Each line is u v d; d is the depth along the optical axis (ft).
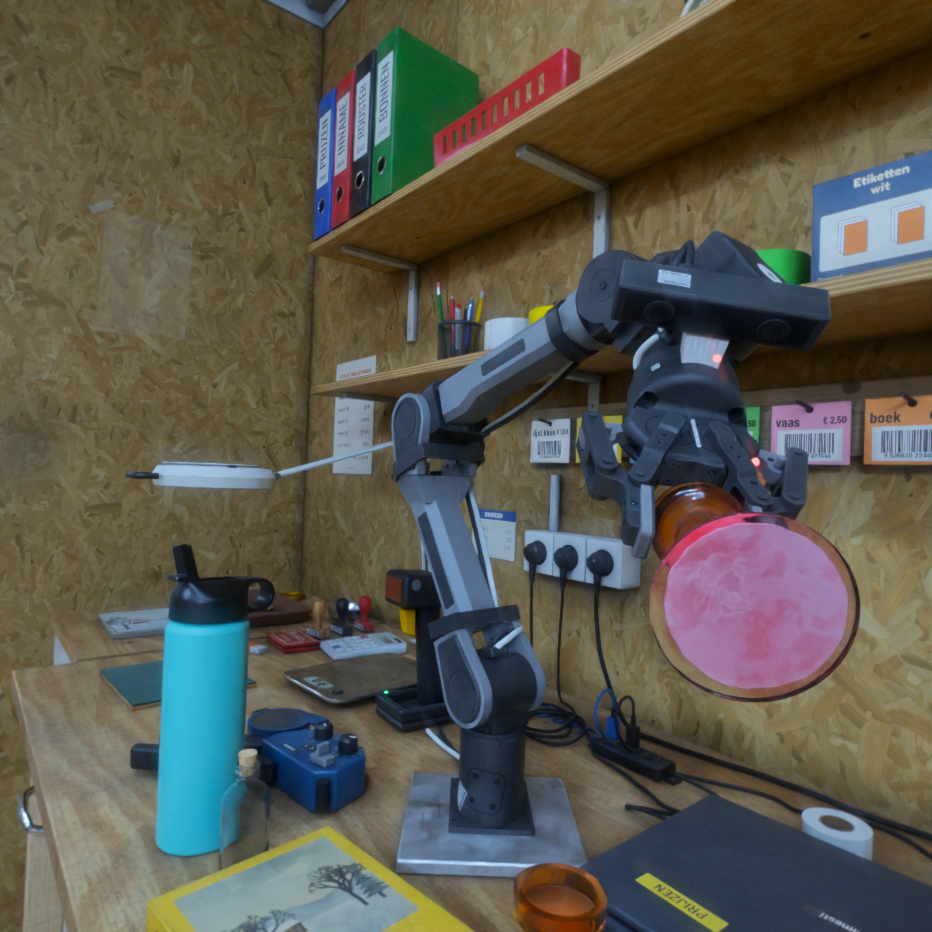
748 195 2.802
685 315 1.298
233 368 5.821
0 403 4.769
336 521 5.708
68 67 5.015
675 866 1.715
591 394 3.404
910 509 2.279
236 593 1.940
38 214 4.904
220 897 1.525
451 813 2.028
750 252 1.492
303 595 5.635
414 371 3.624
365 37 5.648
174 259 5.505
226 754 1.890
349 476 5.553
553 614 3.609
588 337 1.768
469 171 3.337
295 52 6.157
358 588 5.351
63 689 3.172
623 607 3.235
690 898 1.584
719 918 1.513
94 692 3.147
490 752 1.968
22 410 4.853
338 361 5.803
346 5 5.967
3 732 4.798
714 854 1.778
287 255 6.126
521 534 3.839
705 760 2.625
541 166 3.174
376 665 3.567
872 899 1.607
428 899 1.546
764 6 2.122
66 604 5.039
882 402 2.294
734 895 1.602
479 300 4.014
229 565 5.815
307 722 2.520
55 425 4.984
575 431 3.482
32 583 4.901
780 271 2.226
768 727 2.641
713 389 1.317
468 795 1.994
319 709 3.032
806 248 2.599
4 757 4.804
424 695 2.943
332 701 3.006
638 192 3.266
